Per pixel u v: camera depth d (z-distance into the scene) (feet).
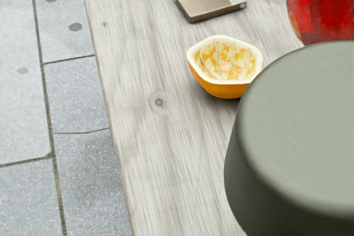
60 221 5.063
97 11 2.596
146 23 2.545
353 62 1.632
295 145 1.506
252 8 2.585
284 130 1.533
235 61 2.333
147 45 2.470
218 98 2.299
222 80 2.328
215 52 2.338
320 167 1.466
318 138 1.511
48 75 6.022
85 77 5.994
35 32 6.385
